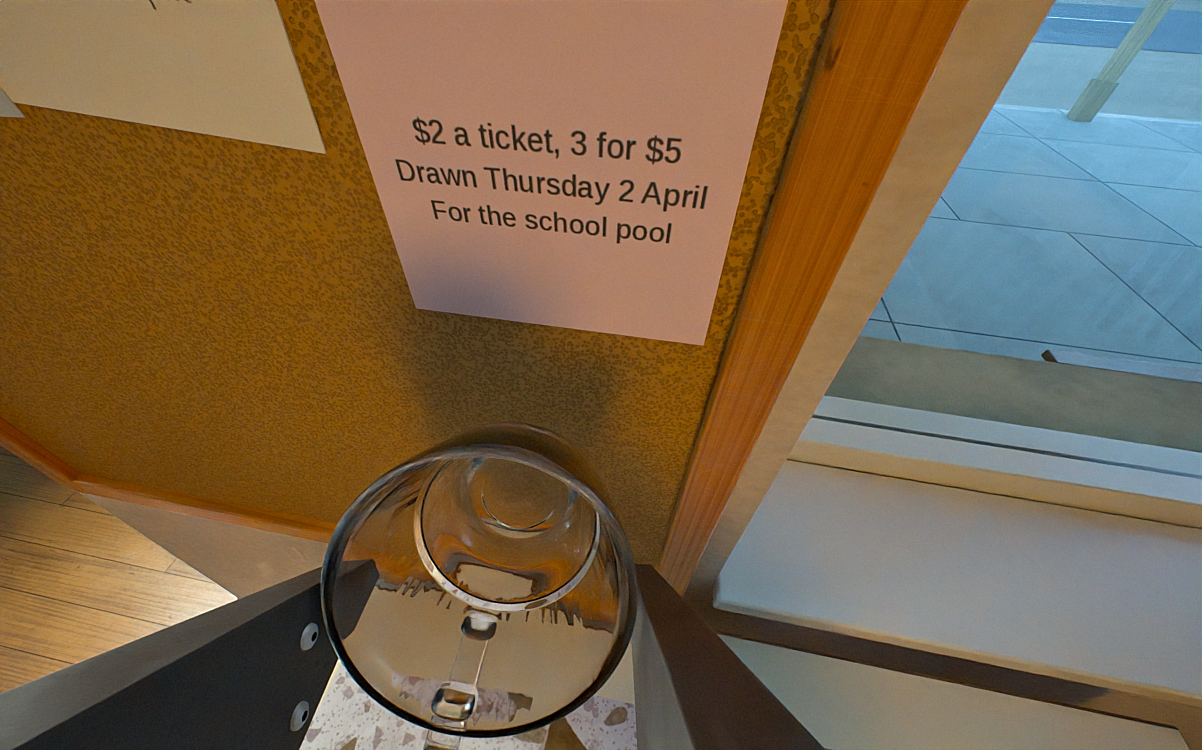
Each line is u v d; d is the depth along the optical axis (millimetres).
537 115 159
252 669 93
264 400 328
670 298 202
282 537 570
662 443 279
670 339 219
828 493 494
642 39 139
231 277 245
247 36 159
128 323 292
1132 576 441
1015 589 429
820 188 149
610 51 142
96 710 63
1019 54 135
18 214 241
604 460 303
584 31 140
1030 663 387
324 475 397
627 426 273
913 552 451
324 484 410
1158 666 387
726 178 162
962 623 406
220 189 207
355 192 195
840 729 371
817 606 411
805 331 190
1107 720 382
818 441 502
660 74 144
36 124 200
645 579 126
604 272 199
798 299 180
